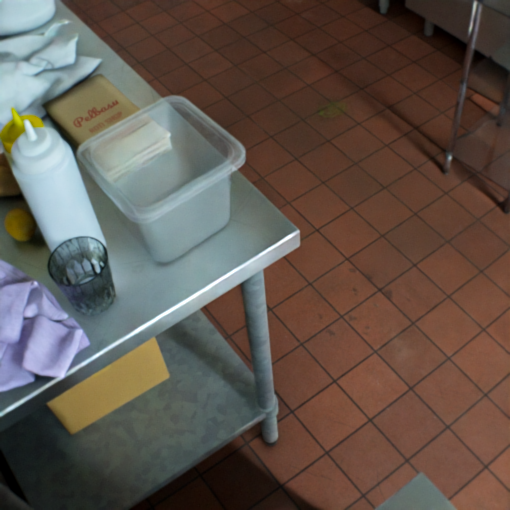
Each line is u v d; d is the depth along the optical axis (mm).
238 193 1051
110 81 1255
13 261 993
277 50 2773
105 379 1420
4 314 909
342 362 1855
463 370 1812
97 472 1437
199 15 2986
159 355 1484
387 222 2156
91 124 1125
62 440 1488
